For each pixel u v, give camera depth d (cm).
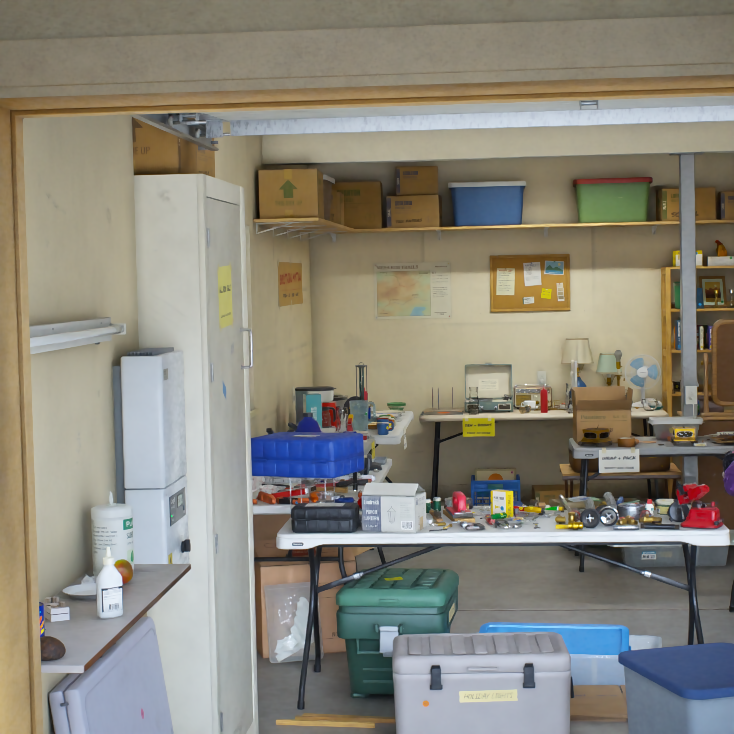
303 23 277.6
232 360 572.4
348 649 667.2
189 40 278.9
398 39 275.8
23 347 303.8
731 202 1188.5
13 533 298.9
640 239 1225.6
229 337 566.8
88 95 281.2
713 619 802.9
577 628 712.2
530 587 895.0
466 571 947.6
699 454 926.7
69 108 300.6
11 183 301.5
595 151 979.3
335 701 663.8
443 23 275.6
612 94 291.7
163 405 486.5
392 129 522.9
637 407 1185.1
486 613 829.1
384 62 276.2
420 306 1242.3
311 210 960.5
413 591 659.6
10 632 296.0
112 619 389.2
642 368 1198.7
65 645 362.4
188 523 527.4
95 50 280.4
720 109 513.4
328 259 1246.7
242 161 918.7
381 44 276.1
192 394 524.8
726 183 1217.7
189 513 527.2
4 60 281.8
